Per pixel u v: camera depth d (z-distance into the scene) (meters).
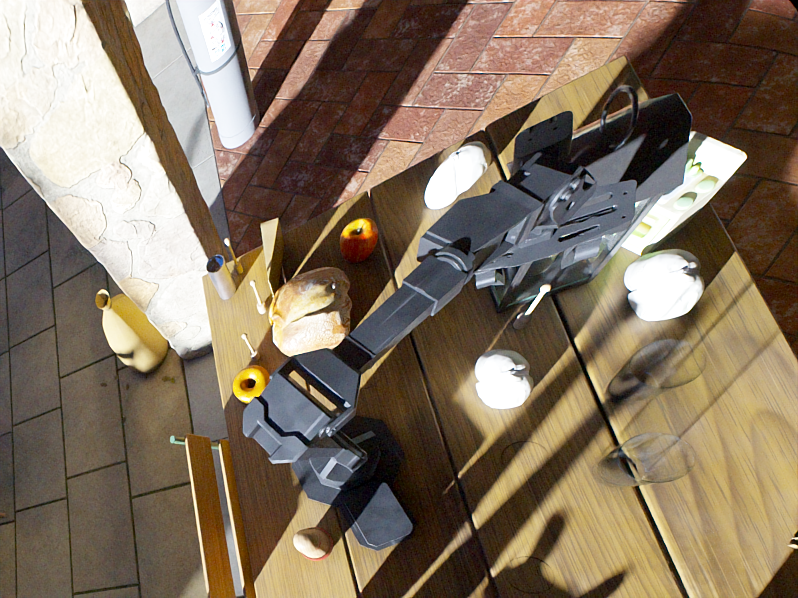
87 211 1.136
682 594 0.586
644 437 0.573
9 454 2.445
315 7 1.938
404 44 1.705
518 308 0.730
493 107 1.507
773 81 1.168
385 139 1.676
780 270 1.109
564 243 0.453
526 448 0.690
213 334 1.019
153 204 1.137
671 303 0.610
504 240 0.410
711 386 0.607
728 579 0.568
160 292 1.479
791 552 0.547
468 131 1.532
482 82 1.539
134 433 2.026
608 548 0.626
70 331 2.374
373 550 0.767
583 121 0.735
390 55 1.725
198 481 0.897
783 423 0.569
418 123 1.623
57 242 2.558
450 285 0.395
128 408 2.072
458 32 1.614
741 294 0.608
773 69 1.171
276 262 0.918
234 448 0.937
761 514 0.565
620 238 0.601
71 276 2.448
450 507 0.723
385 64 1.729
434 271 0.403
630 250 0.675
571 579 0.638
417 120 1.627
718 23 1.248
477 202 0.395
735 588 0.564
